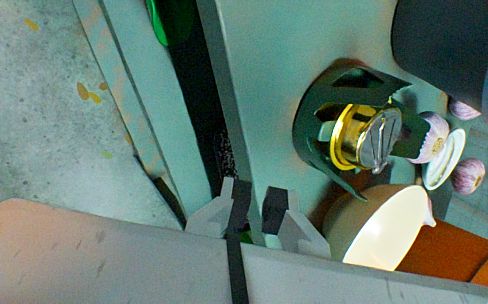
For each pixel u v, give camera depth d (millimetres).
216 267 107
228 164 680
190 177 673
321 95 255
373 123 247
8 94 849
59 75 904
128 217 1225
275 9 219
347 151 259
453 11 243
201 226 130
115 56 838
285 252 119
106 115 1025
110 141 1067
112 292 93
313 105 257
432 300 113
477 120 587
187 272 104
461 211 689
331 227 335
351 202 332
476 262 424
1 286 88
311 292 107
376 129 253
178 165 643
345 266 119
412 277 121
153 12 451
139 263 103
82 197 1088
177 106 590
